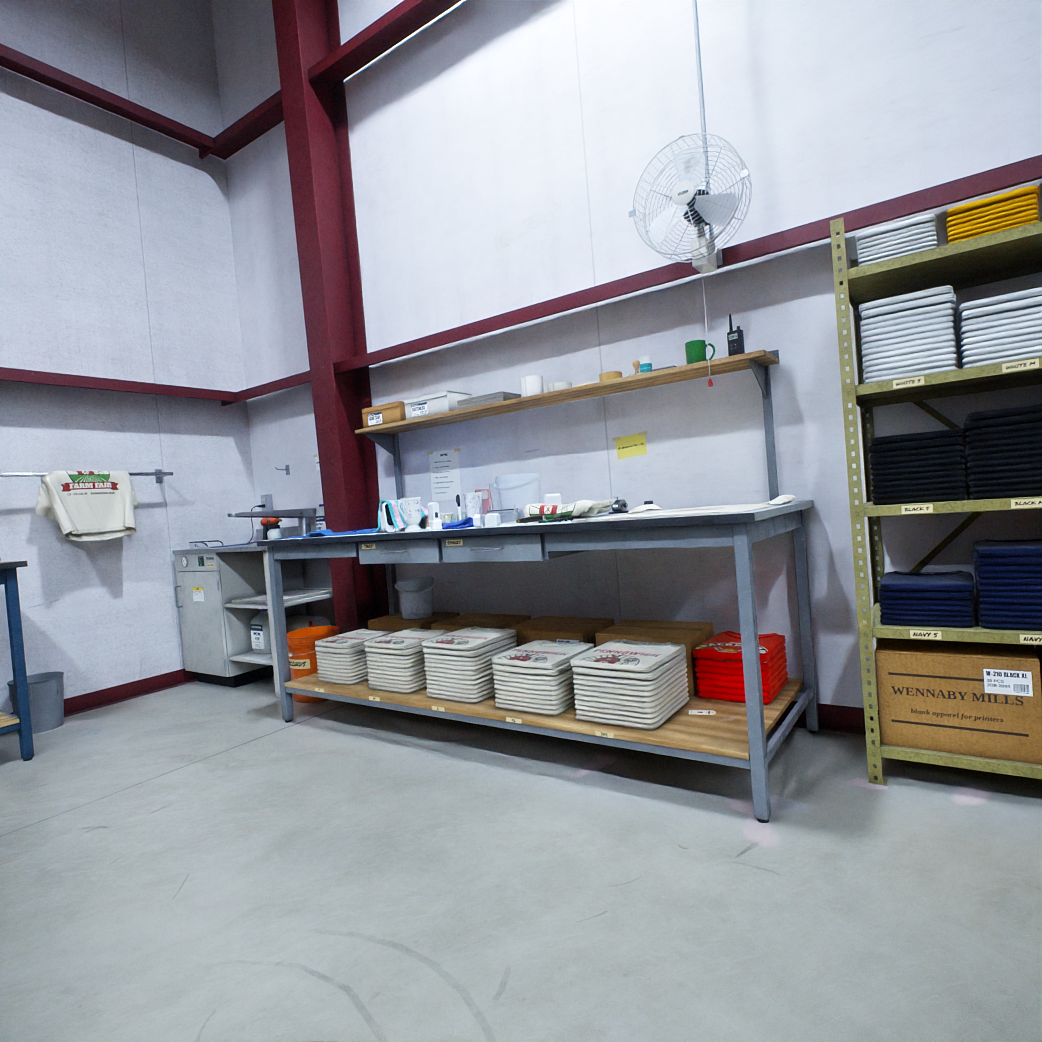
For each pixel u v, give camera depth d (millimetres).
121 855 1953
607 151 2902
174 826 2117
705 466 2736
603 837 1833
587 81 2936
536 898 1575
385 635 2985
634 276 2654
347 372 3842
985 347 1829
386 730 2895
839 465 2442
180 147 4305
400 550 2607
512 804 2080
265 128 4230
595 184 2946
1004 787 1934
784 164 2486
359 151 3799
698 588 2787
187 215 4319
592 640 2733
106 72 3946
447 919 1522
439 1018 1226
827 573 2490
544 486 3206
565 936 1429
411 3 3242
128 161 4024
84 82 3659
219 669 3861
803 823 1822
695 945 1368
